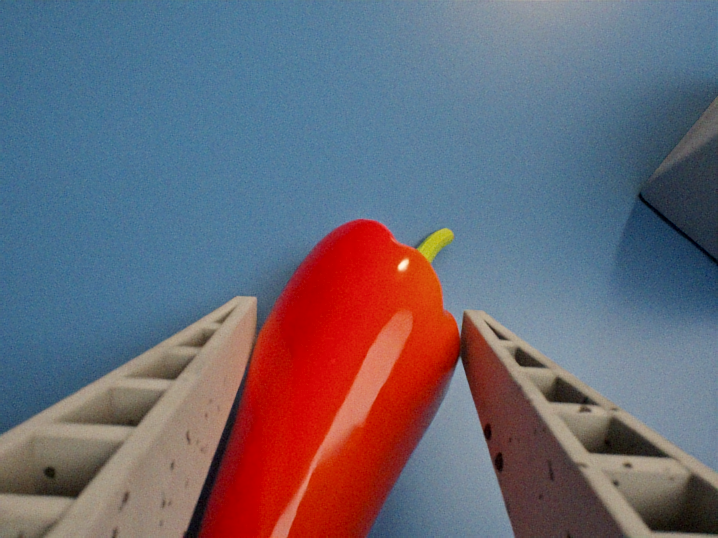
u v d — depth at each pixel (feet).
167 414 0.206
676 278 0.481
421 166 0.486
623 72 0.522
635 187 0.497
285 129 0.485
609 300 0.472
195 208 0.463
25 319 0.434
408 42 0.513
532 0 0.532
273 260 0.459
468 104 0.503
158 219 0.459
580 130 0.505
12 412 0.419
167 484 0.207
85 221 0.454
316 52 0.504
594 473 0.183
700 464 0.193
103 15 0.496
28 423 0.192
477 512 0.427
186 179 0.468
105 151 0.469
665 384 0.459
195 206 0.464
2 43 0.484
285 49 0.502
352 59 0.505
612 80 0.519
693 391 0.460
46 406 0.421
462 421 0.441
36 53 0.484
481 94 0.506
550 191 0.490
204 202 0.465
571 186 0.493
